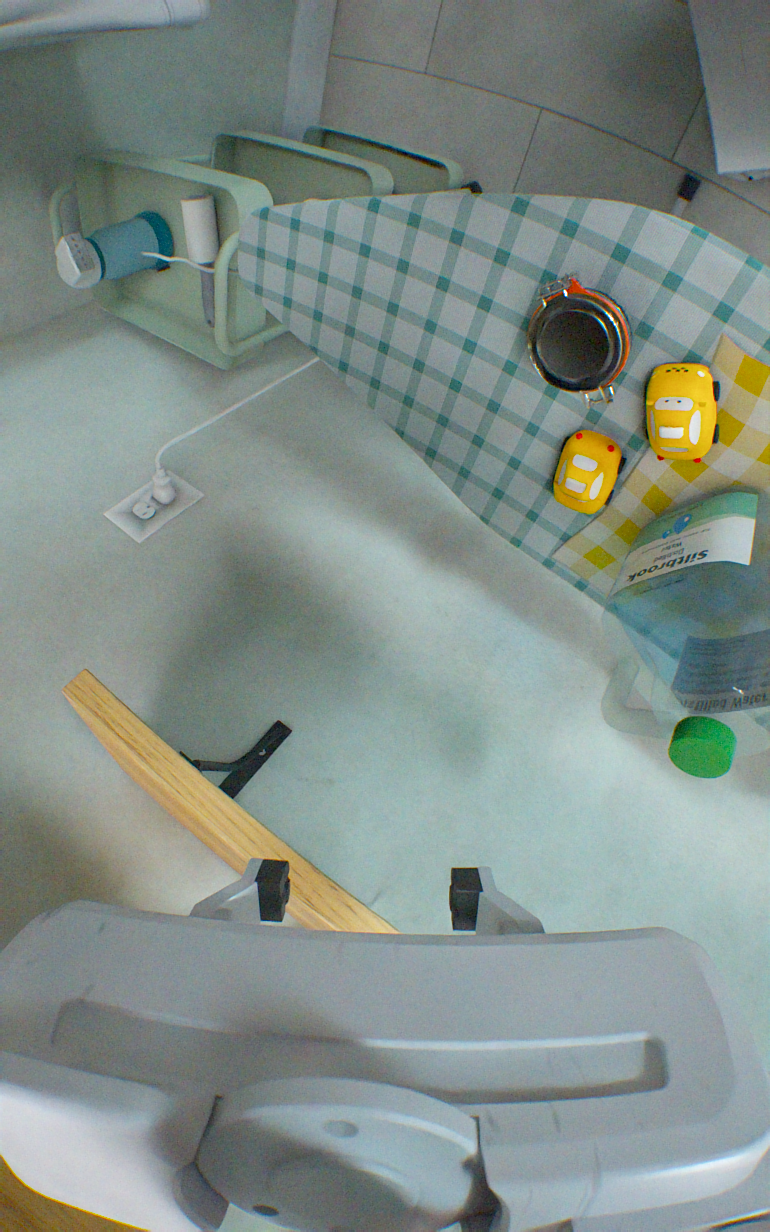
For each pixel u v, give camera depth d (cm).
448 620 67.1
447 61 80.9
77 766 50.3
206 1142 7.9
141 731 33.5
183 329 87.8
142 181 70.3
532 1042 9.8
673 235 29.4
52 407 77.4
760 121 23.6
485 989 11.4
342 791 53.7
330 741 56.3
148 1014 10.7
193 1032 10.4
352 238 44.6
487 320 43.3
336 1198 7.7
